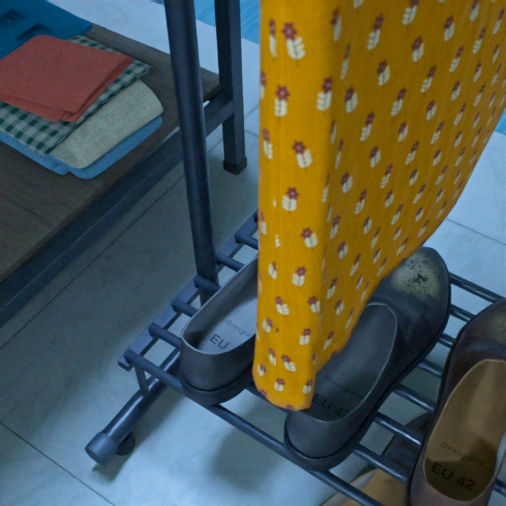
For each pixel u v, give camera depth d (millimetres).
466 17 341
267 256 341
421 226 486
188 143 691
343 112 297
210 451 858
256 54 1367
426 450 617
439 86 363
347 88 290
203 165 716
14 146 954
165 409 894
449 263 1037
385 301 716
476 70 395
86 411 893
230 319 763
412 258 796
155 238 1074
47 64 941
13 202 899
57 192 909
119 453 849
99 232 905
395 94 329
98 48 985
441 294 774
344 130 308
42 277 846
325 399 700
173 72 637
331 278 385
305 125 270
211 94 1043
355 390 708
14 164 943
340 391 706
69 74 926
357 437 680
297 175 290
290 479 835
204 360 676
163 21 1442
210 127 1023
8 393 911
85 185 916
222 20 956
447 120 402
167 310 818
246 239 870
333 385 711
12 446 865
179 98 653
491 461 656
